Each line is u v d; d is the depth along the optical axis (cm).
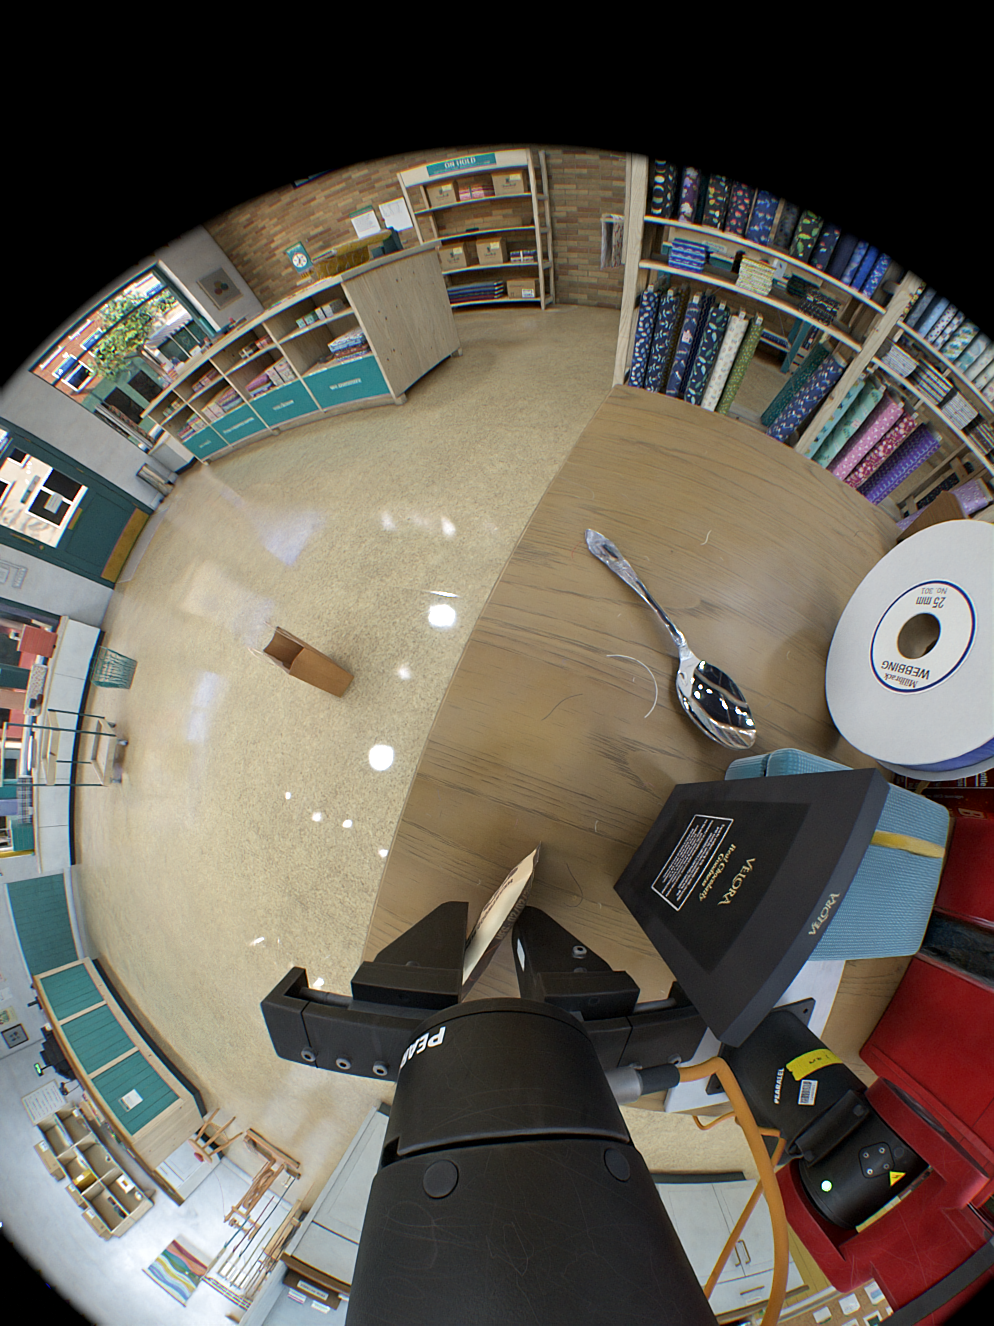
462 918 14.2
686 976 7.8
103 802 135.1
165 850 121.3
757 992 5.2
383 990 7.7
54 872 140.2
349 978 108.1
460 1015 6.4
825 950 11.2
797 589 15.7
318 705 103.4
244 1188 137.3
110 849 135.7
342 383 70.4
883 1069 12.5
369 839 103.3
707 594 16.7
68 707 120.2
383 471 96.0
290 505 102.4
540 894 19.0
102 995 136.1
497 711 18.7
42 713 92.5
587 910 18.7
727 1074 6.5
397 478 95.5
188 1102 125.7
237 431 86.5
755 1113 12.3
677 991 9.5
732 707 16.3
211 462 112.3
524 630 18.3
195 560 112.5
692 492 16.0
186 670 113.7
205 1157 92.3
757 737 17.0
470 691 18.8
